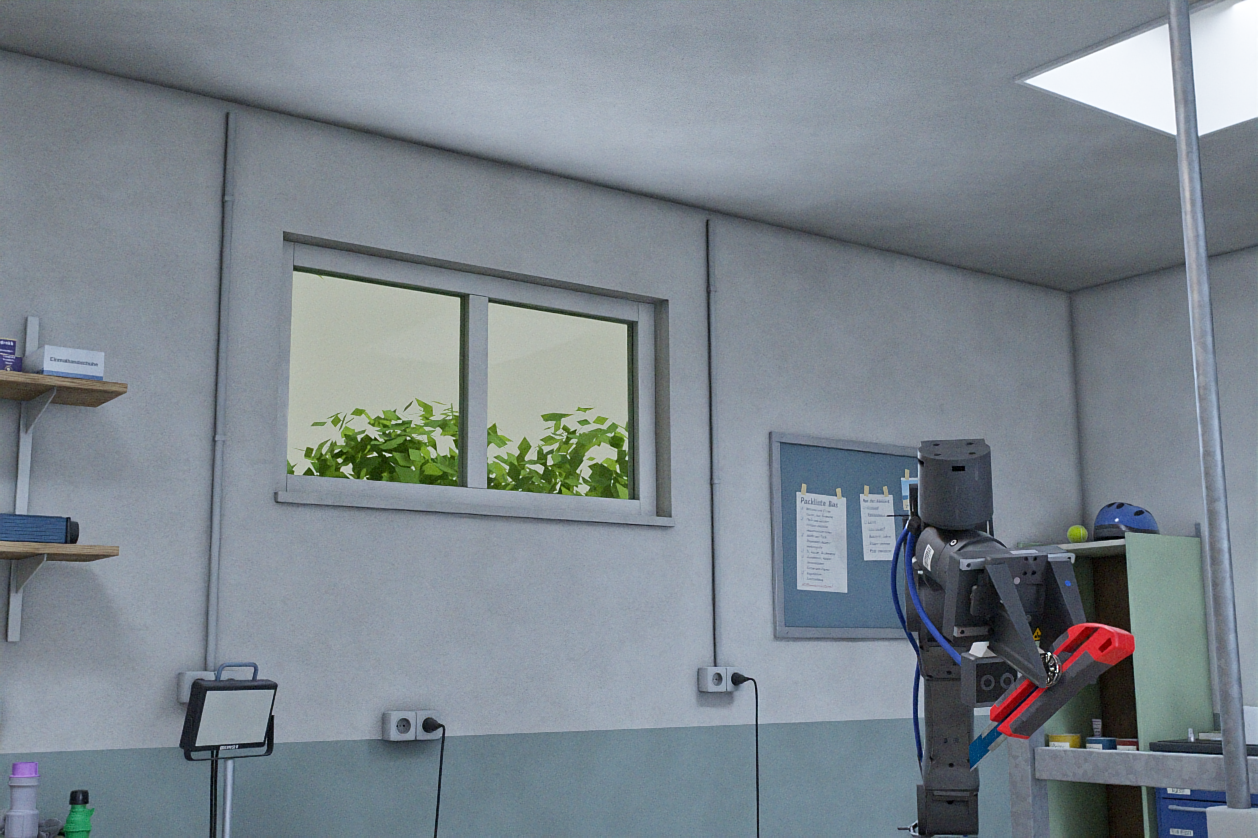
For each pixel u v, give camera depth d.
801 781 4.325
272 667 3.409
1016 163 4.031
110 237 3.325
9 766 3.041
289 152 3.622
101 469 3.239
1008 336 5.195
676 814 4.037
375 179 3.756
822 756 4.388
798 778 4.319
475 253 3.906
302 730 3.430
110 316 3.299
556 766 3.830
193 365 3.398
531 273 4.005
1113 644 1.063
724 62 3.340
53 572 3.148
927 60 3.339
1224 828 1.570
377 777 3.526
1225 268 4.936
